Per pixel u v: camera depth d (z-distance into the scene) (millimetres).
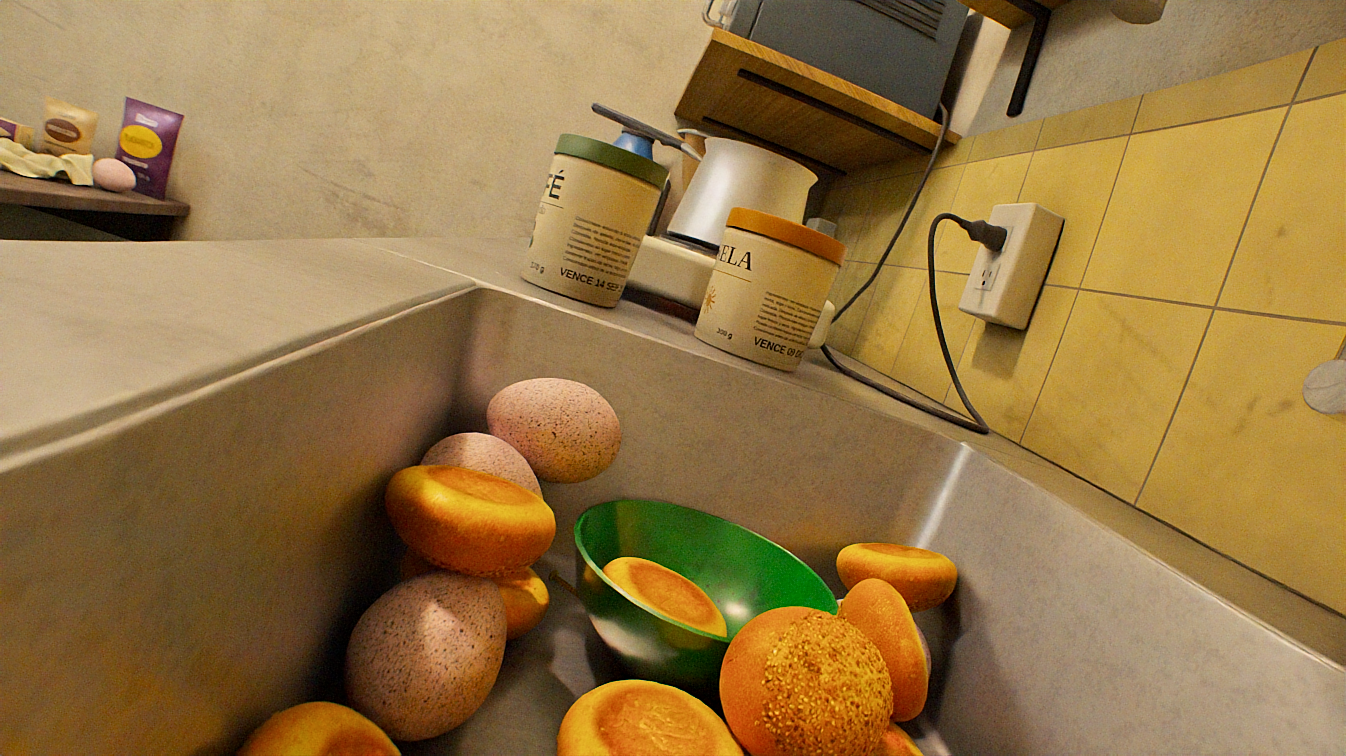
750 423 422
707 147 675
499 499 266
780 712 235
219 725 138
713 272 486
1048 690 287
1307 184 350
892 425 437
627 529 393
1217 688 212
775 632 258
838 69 864
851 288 1079
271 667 166
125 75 1145
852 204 1198
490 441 326
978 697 329
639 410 411
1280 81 385
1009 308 592
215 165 1206
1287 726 189
